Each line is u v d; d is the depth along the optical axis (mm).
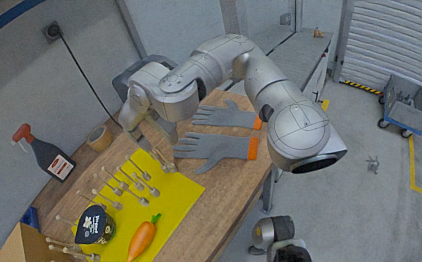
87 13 440
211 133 539
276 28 1402
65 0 348
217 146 494
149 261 324
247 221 1186
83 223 333
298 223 1115
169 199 418
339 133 1534
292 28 1282
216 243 338
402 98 1350
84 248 346
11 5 203
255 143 482
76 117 580
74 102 551
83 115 605
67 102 526
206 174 449
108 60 607
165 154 514
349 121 1607
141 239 322
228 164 459
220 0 586
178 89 188
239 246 1083
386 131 1448
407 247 800
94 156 567
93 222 333
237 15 608
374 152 1335
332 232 1025
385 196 1077
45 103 448
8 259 176
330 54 1928
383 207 1031
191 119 597
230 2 574
